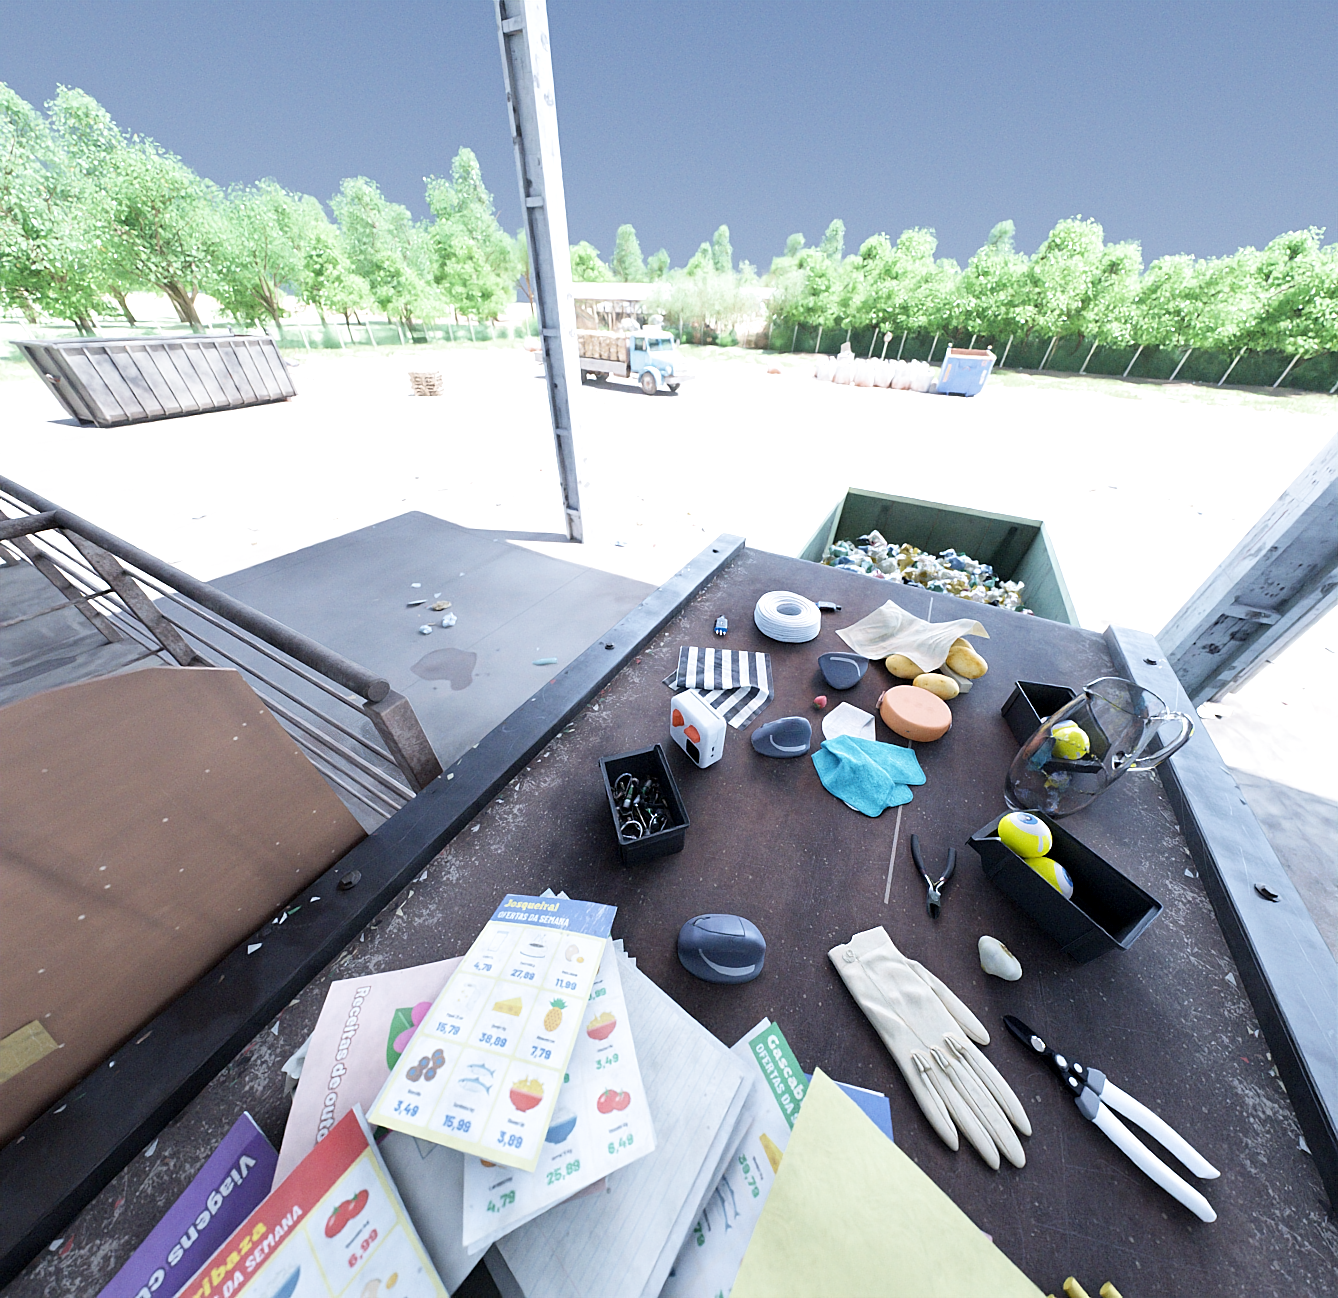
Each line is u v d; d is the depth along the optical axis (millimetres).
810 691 968
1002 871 631
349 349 37434
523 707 855
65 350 13290
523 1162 343
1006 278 34351
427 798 695
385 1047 426
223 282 31121
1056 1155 440
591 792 752
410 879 626
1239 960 572
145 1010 481
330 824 604
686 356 40949
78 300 26136
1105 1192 423
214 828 484
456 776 729
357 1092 401
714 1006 527
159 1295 353
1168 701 922
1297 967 545
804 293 40170
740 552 1509
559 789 755
